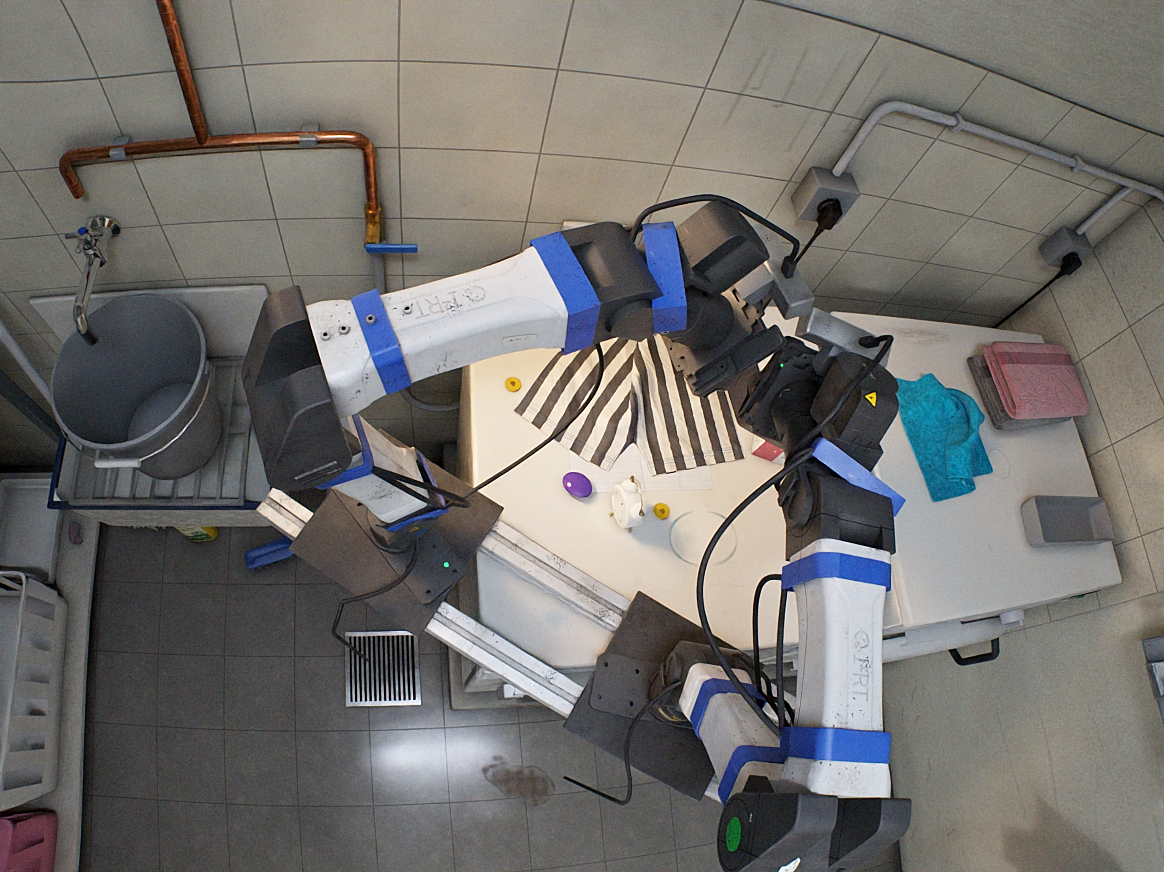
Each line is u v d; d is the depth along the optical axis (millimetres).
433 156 884
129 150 729
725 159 936
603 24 707
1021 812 1297
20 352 1023
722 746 548
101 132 718
